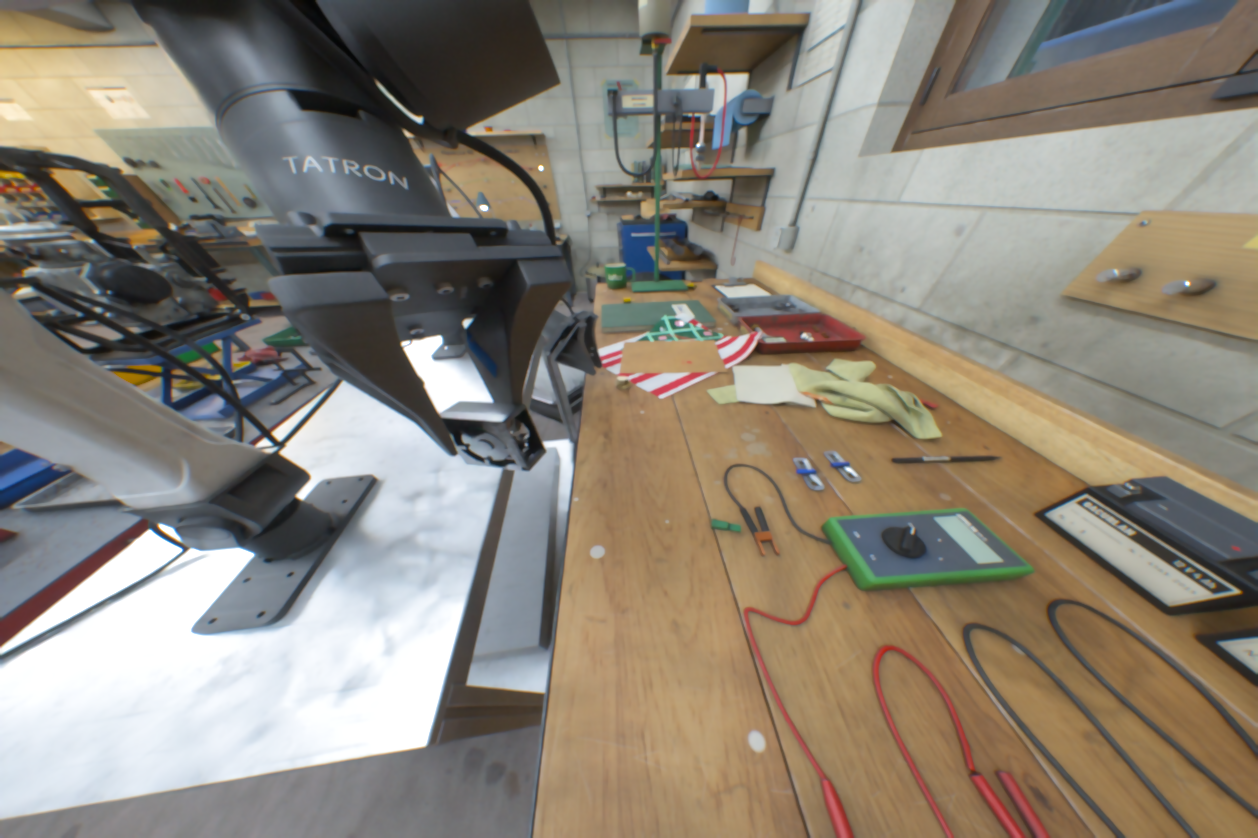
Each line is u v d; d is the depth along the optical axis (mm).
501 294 129
